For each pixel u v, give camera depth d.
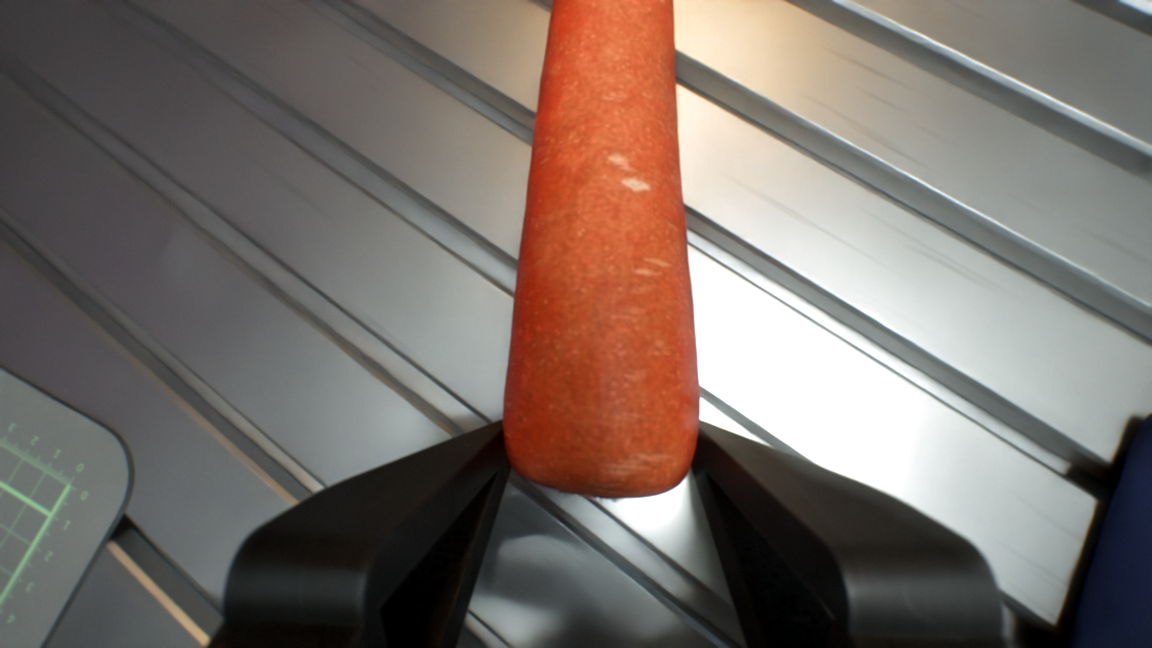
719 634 0.145
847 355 0.149
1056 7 0.164
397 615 0.099
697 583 0.142
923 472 0.141
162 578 0.160
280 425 0.161
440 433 0.156
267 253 0.175
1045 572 0.134
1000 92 0.165
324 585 0.067
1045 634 0.142
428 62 0.191
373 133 0.179
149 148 0.186
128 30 0.198
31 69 0.199
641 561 0.155
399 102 0.180
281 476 0.164
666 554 0.144
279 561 0.069
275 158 0.181
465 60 0.181
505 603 0.145
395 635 0.096
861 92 0.165
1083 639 0.125
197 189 0.181
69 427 0.165
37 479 0.163
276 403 0.163
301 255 0.172
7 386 0.170
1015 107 0.166
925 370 0.155
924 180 0.157
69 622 0.155
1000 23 0.165
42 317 0.177
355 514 0.079
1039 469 0.139
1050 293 0.148
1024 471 0.139
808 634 0.095
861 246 0.155
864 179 0.169
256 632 0.067
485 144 0.174
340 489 0.088
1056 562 0.134
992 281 0.150
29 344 0.175
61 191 0.186
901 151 0.160
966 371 0.146
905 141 0.160
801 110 0.166
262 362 0.166
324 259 0.171
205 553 0.156
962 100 0.161
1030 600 0.133
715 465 0.117
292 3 0.193
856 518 0.076
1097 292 0.150
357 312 0.166
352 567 0.068
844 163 0.169
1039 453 0.151
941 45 0.166
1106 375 0.142
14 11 0.205
